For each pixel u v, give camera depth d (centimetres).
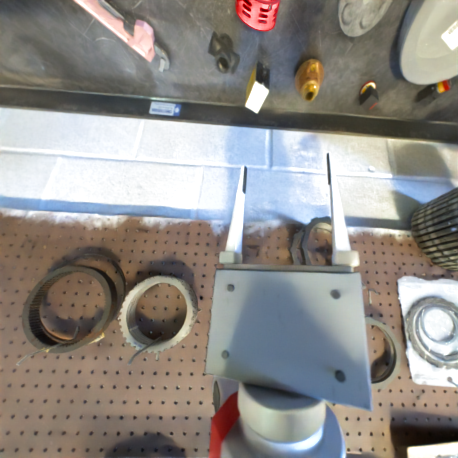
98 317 34.6
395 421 33.1
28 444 29.4
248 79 44.7
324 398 10.1
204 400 32.2
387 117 53.2
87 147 46.9
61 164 45.8
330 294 11.4
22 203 42.3
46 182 43.8
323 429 10.6
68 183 44.2
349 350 10.3
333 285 11.4
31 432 29.8
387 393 34.2
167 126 49.8
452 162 52.5
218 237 39.8
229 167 48.3
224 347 12.5
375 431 32.6
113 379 32.3
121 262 37.3
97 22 35.6
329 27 34.9
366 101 43.8
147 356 33.4
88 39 38.3
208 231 40.0
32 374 31.8
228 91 47.8
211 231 40.1
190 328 33.2
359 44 37.2
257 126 50.5
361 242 41.4
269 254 39.5
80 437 30.0
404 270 40.4
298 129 51.0
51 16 35.0
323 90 46.5
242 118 50.5
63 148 46.4
